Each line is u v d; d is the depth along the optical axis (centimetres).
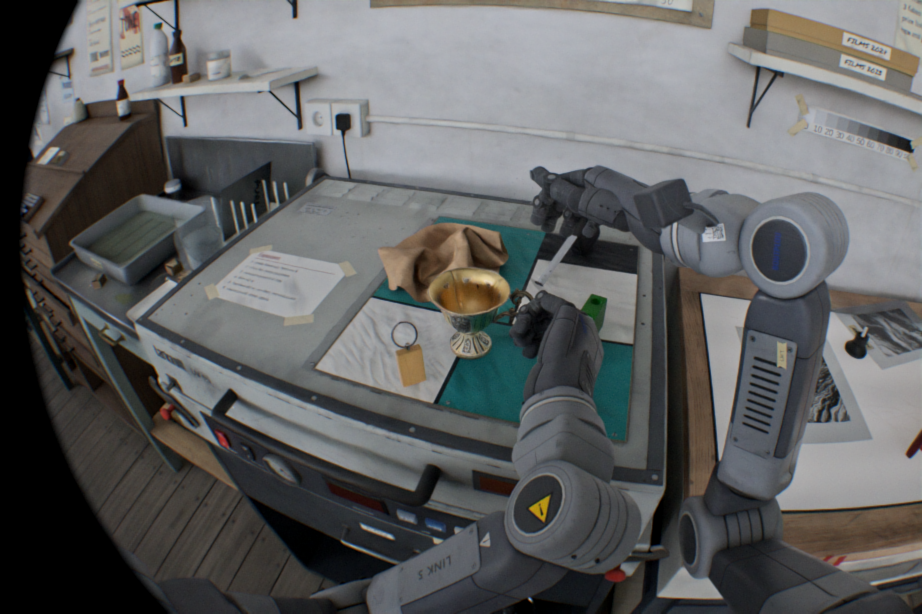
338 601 31.2
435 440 44.5
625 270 76.0
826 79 65.1
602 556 23.9
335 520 67.7
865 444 58.8
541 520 23.8
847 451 58.0
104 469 103.9
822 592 20.4
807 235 25.7
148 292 76.0
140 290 76.0
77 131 108.2
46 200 79.8
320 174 102.8
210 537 101.6
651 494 41.8
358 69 100.4
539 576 25.2
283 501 70.6
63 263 76.6
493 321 54.9
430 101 101.7
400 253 64.4
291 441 51.6
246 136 114.8
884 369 74.5
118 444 116.9
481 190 110.1
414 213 88.8
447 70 97.5
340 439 47.7
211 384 50.6
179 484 114.6
